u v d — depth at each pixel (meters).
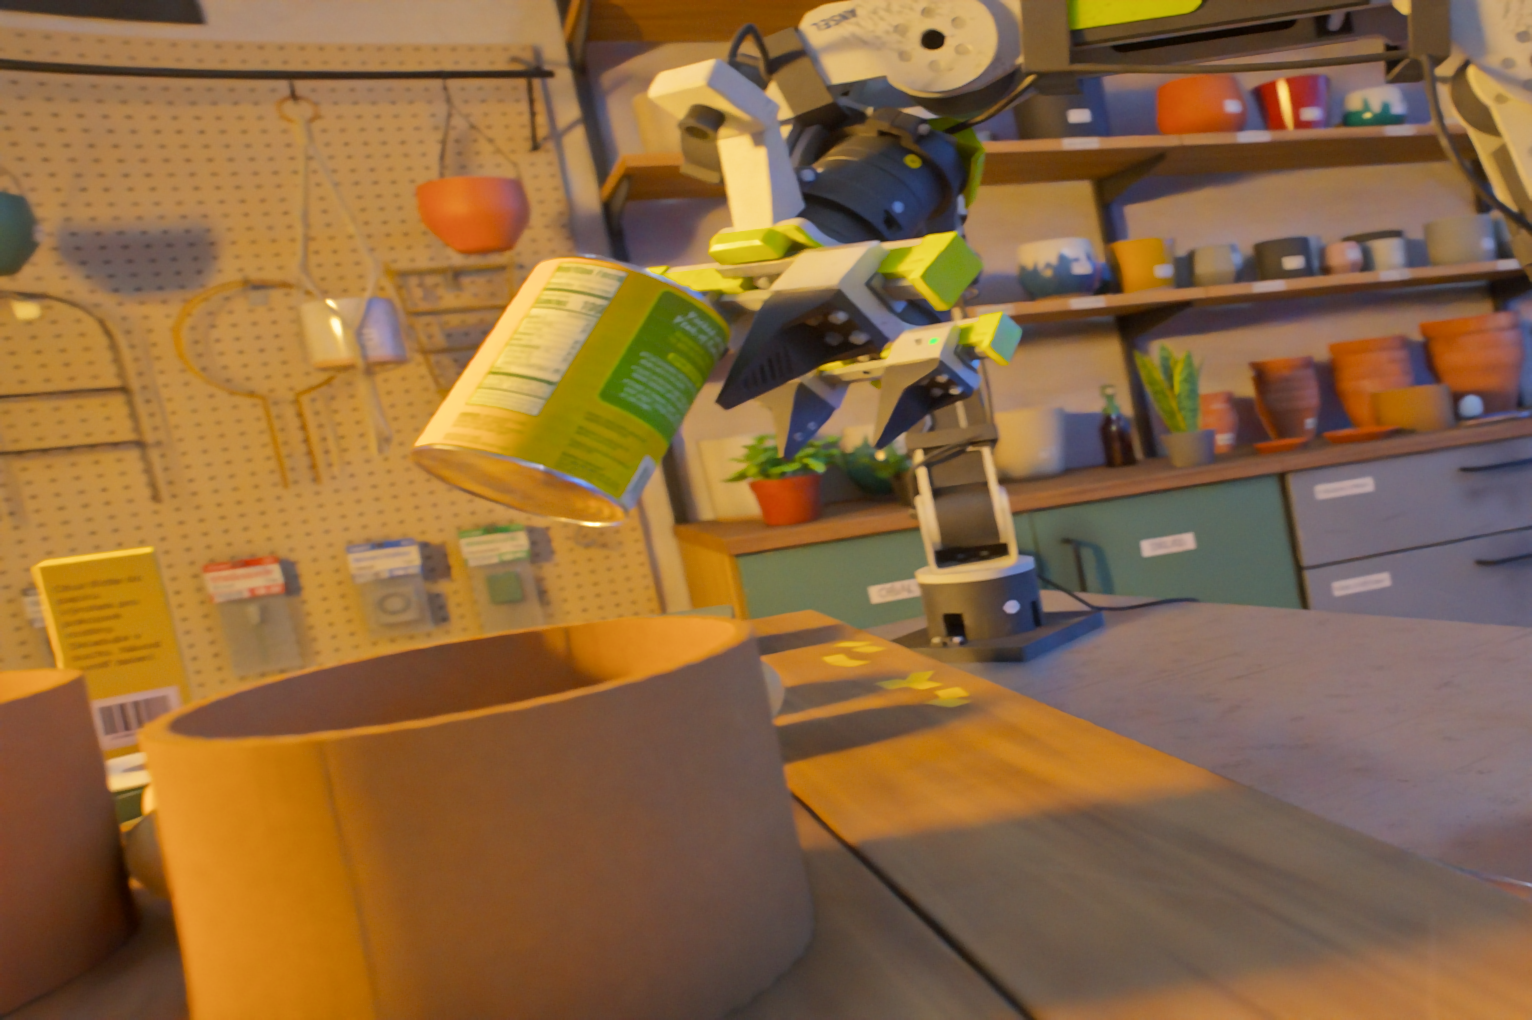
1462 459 2.353
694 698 0.312
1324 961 0.302
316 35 2.064
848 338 0.534
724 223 2.305
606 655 0.402
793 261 0.552
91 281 1.941
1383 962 0.298
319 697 0.371
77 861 0.399
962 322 0.779
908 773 0.495
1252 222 2.714
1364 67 2.814
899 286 0.524
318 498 2.052
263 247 2.020
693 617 0.388
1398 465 2.300
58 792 0.395
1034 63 0.576
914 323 0.805
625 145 2.241
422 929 0.277
